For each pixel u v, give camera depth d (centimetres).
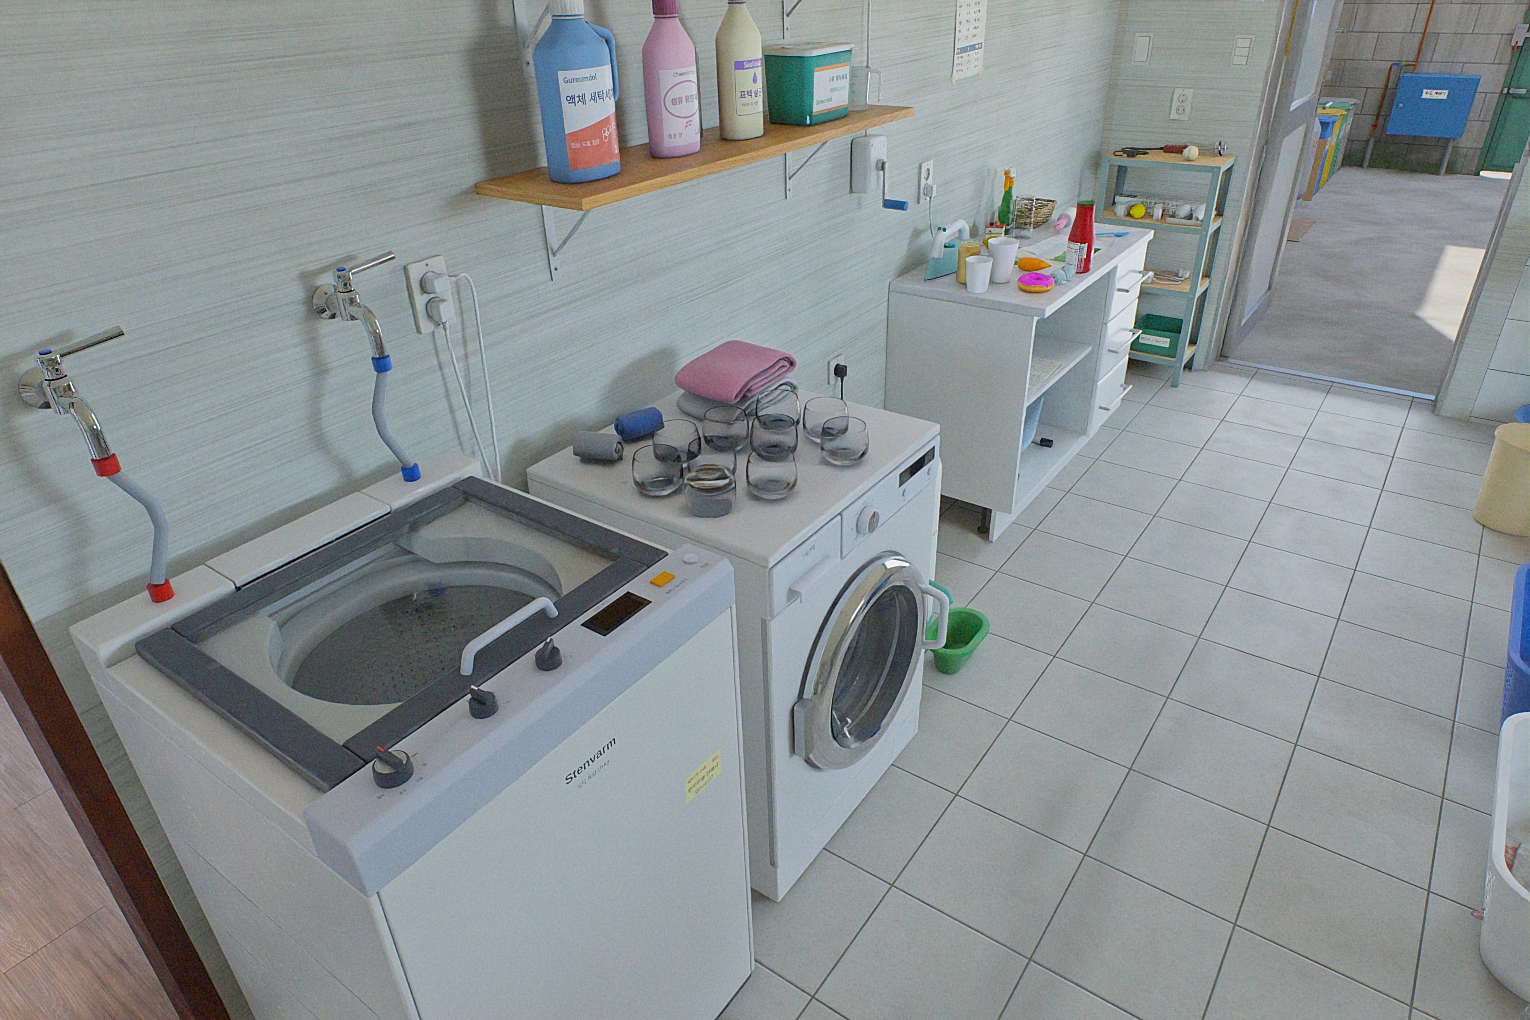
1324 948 185.2
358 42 142.5
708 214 218.0
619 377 208.6
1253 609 278.9
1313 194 712.2
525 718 109.2
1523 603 249.2
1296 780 222.1
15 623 127.4
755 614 161.6
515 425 188.0
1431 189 722.3
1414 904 193.0
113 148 120.9
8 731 248.9
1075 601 284.7
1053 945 187.4
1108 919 192.0
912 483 191.6
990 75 314.4
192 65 125.6
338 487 160.0
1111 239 330.3
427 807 99.7
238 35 129.1
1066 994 178.6
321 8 136.9
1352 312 494.0
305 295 146.4
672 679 130.7
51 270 119.1
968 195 325.4
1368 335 465.2
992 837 210.4
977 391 294.0
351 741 105.4
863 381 300.4
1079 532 317.8
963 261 287.7
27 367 119.8
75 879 207.7
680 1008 159.7
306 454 153.7
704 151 185.0
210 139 129.7
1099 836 209.8
